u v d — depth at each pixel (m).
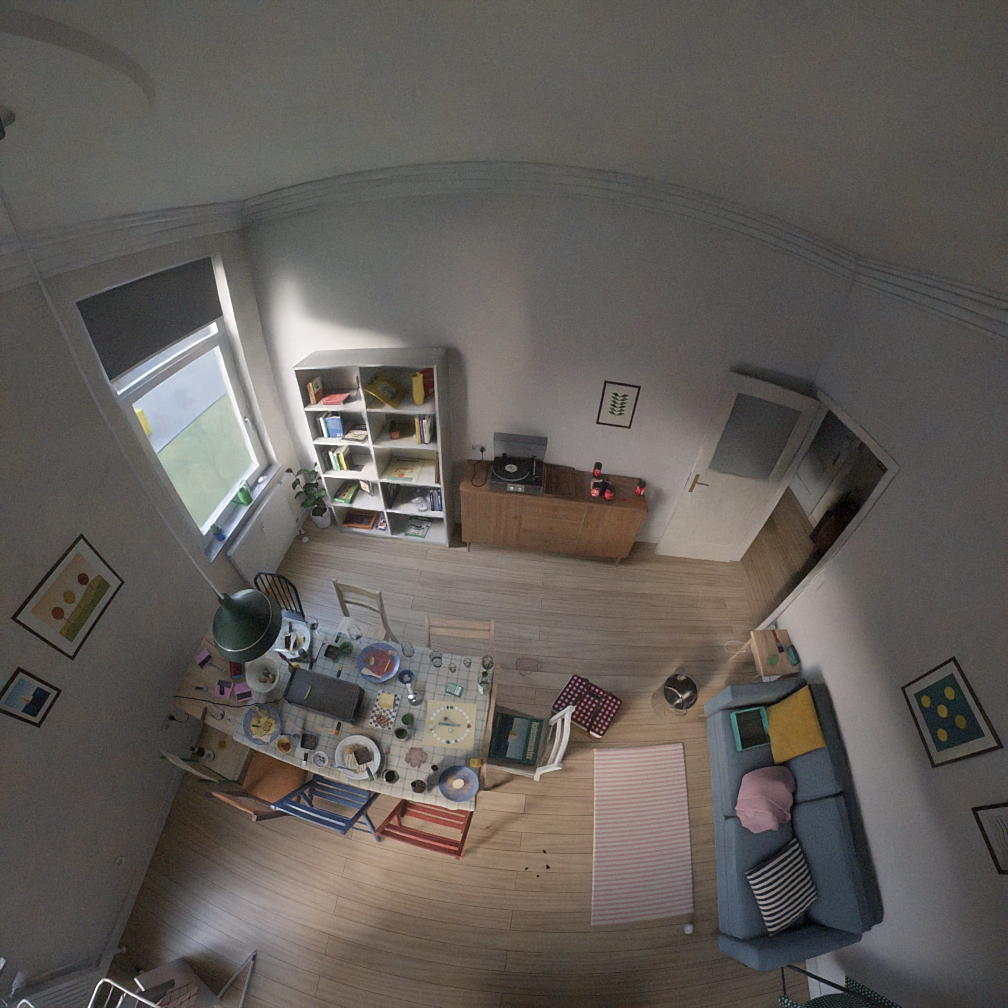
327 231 2.050
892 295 1.305
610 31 0.295
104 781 1.120
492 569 3.553
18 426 0.817
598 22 0.277
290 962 1.018
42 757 0.807
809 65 0.226
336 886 1.460
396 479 3.202
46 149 0.254
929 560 1.173
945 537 1.081
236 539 2.676
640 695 2.623
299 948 1.098
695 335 2.318
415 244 2.130
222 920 1.101
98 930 0.706
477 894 1.525
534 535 3.357
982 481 0.872
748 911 1.039
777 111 0.388
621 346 2.500
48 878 0.608
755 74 0.300
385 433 3.077
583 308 2.347
